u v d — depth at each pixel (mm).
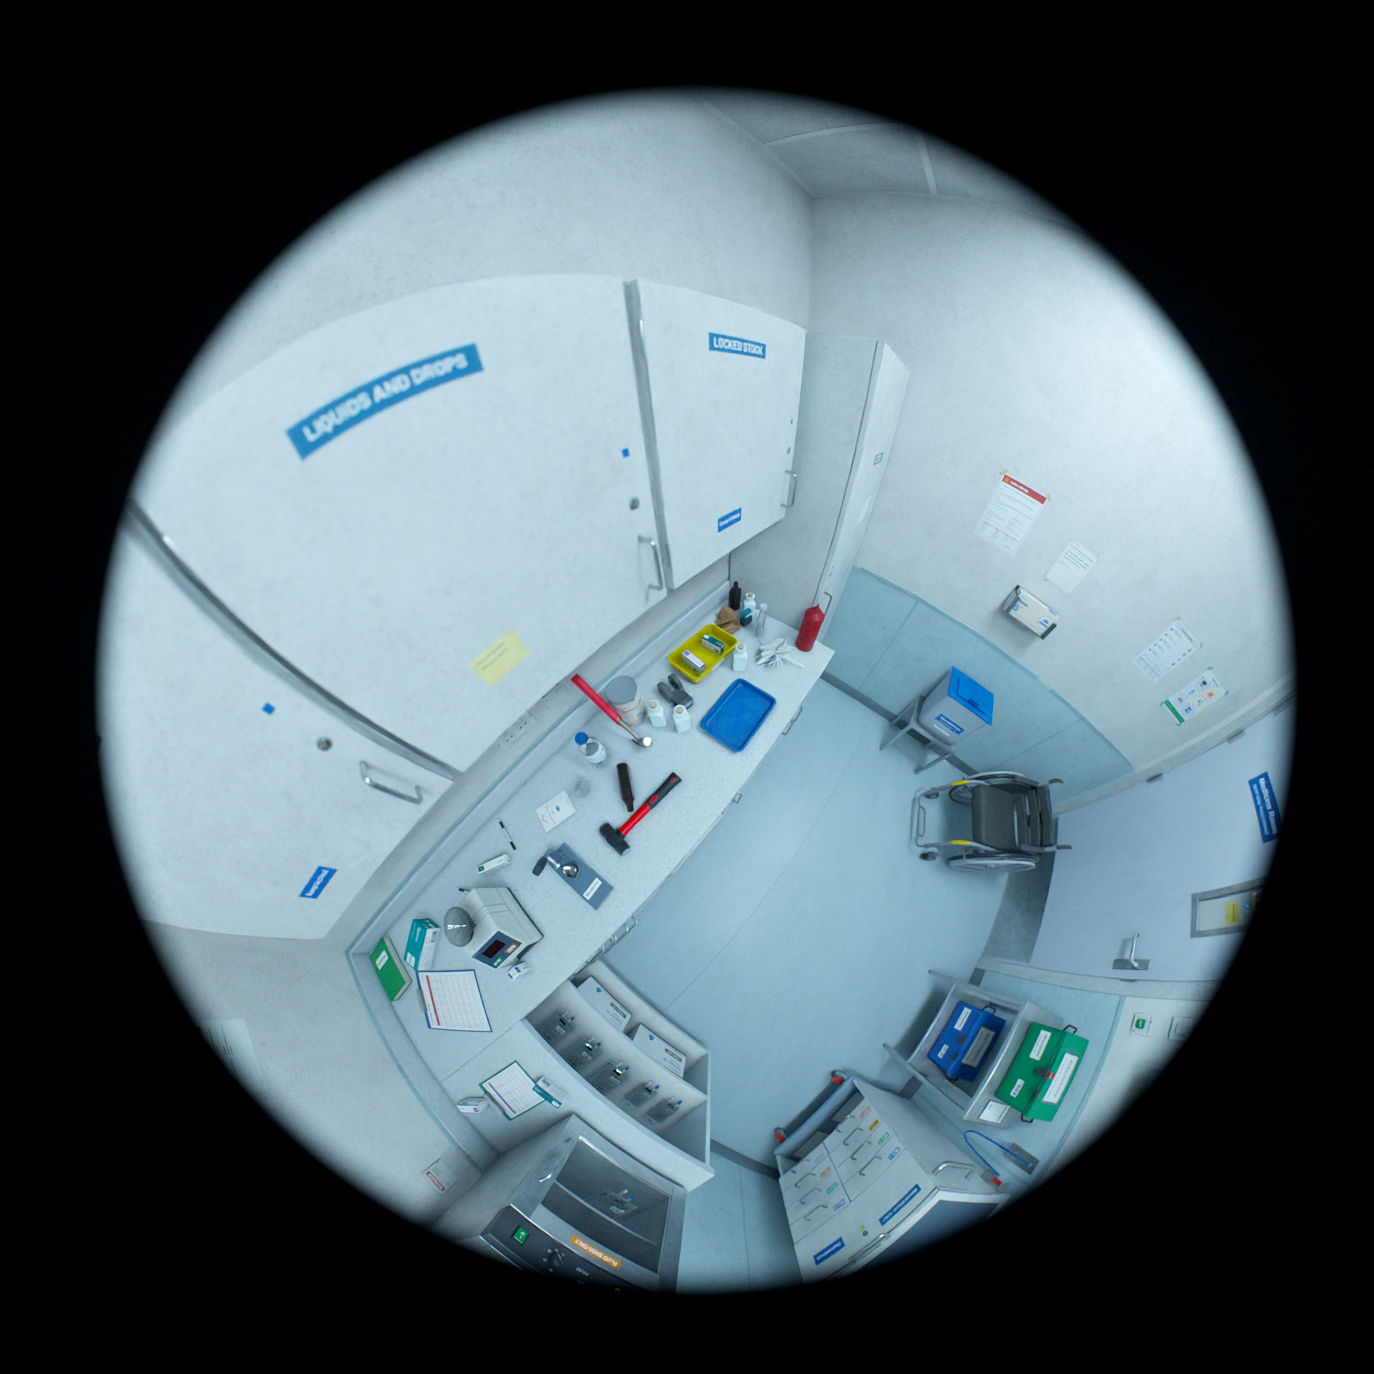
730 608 1241
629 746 964
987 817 1026
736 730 976
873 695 1876
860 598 1470
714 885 1415
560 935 623
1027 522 603
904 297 325
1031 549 648
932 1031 602
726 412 415
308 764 169
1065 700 797
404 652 249
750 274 345
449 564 250
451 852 715
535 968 557
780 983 1069
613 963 1166
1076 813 826
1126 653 449
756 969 1129
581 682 855
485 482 230
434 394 129
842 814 1580
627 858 760
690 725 975
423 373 108
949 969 911
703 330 261
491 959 472
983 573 877
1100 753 689
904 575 1188
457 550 249
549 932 625
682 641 1220
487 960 465
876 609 1440
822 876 1389
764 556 1087
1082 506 389
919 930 1104
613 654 986
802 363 442
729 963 1160
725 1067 792
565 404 234
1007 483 578
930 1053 518
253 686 95
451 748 366
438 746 344
